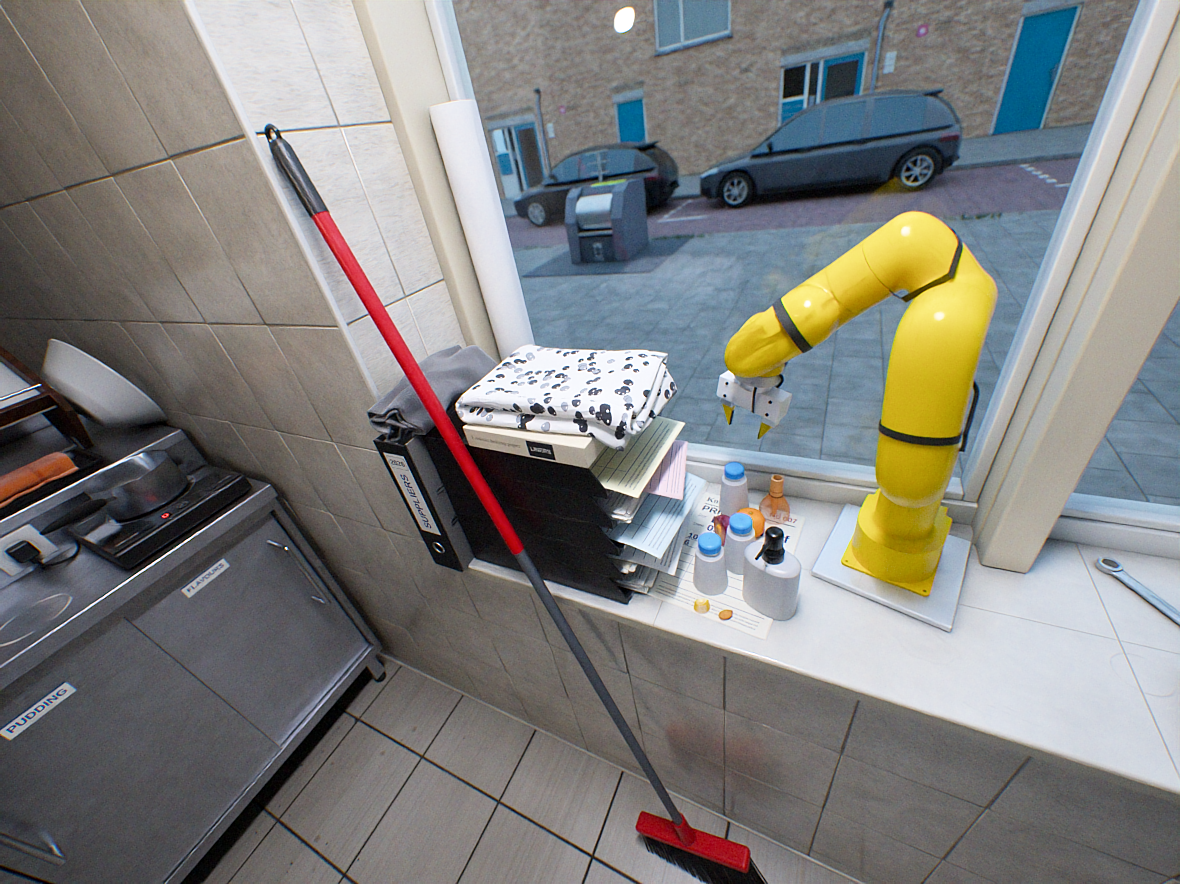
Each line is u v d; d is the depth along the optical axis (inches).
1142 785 20.56
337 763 57.34
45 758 35.48
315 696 56.20
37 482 41.61
